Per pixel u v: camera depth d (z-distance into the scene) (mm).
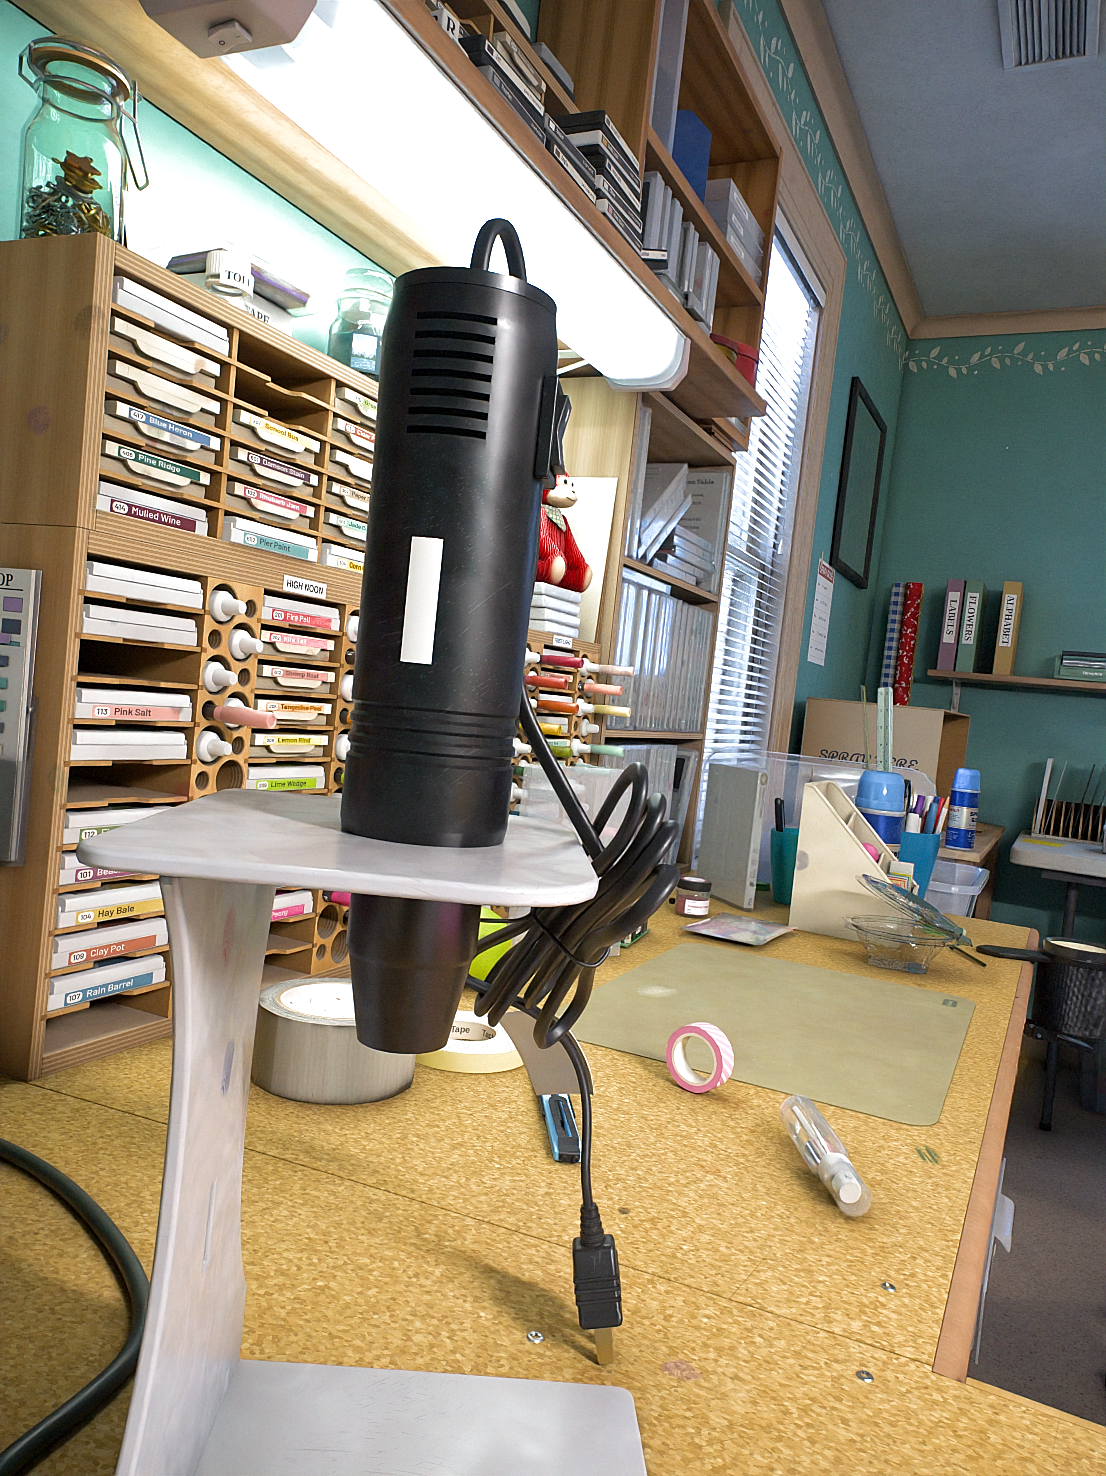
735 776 1482
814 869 1345
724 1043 737
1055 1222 2392
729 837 1483
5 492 658
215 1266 344
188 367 700
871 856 1414
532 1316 460
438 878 254
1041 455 3595
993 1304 2019
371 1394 393
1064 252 3134
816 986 1072
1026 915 3609
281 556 794
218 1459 356
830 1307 493
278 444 778
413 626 298
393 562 301
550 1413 393
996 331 3649
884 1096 775
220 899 297
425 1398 394
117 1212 510
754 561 2618
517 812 1157
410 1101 675
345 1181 562
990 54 2278
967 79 2368
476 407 296
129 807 711
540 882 263
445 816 302
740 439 1718
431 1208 543
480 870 271
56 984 662
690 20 1411
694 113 1463
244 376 759
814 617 2998
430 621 298
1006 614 3412
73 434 635
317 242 1002
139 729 718
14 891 655
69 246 635
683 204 1418
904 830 1514
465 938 316
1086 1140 2908
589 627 1333
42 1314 430
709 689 1723
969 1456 405
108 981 699
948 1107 771
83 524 638
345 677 882
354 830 309
